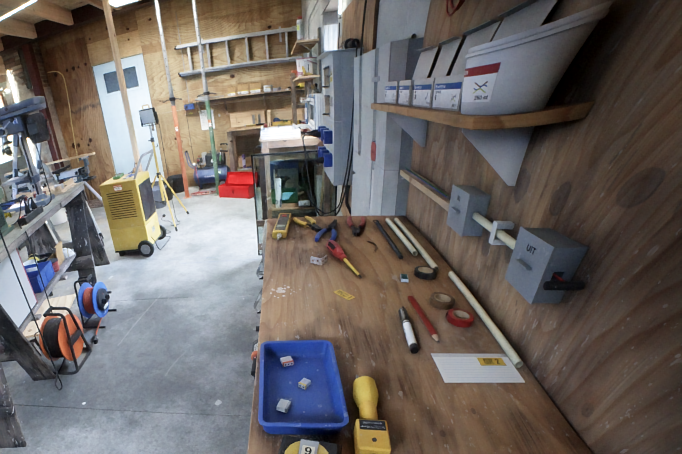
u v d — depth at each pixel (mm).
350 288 831
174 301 2777
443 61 721
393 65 935
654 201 342
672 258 327
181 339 2359
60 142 5729
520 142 508
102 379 2168
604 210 387
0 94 6774
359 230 1075
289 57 4326
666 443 327
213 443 1662
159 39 4591
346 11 1673
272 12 4100
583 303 419
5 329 1855
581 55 424
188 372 2087
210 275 3037
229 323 2415
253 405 592
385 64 966
